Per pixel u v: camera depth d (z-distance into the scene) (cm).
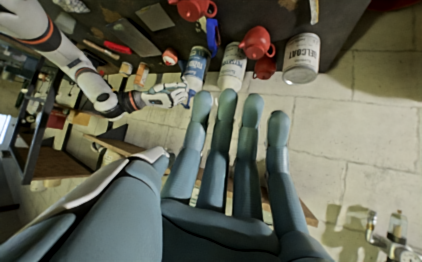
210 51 59.5
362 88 48.7
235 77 48.7
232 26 44.1
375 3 47.4
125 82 109.4
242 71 50.8
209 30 41.8
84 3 44.3
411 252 28.8
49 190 136.3
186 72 57.0
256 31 39.7
